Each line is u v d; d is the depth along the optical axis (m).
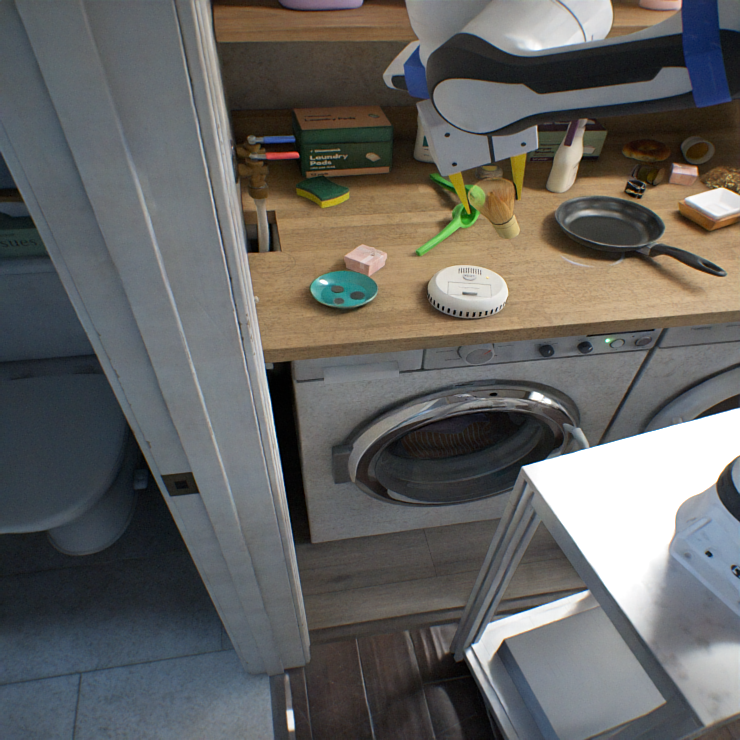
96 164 0.475
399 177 1.482
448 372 1.305
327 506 1.657
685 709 0.735
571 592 1.771
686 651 0.756
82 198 0.506
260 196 1.175
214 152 0.500
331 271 1.208
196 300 0.608
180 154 0.491
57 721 1.481
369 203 1.392
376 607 1.715
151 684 1.549
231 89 1.465
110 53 0.427
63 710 1.498
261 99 1.495
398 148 1.586
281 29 1.059
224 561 1.057
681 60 0.443
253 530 0.991
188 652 1.607
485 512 1.862
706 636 0.770
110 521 1.767
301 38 1.075
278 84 1.475
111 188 0.492
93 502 1.496
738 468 0.767
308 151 1.401
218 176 0.517
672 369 1.443
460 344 1.123
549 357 1.318
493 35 0.529
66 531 1.679
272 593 1.200
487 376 1.339
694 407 1.507
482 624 1.409
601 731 1.311
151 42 0.427
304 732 1.492
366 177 1.473
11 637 1.610
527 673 1.385
